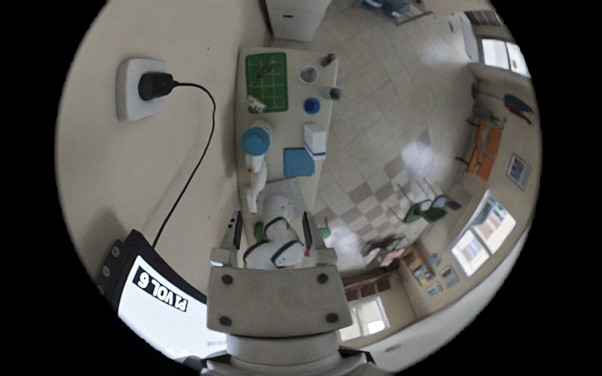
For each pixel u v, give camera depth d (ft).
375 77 4.336
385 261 7.186
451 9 1.249
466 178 5.917
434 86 4.443
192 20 0.610
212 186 1.509
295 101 2.113
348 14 3.407
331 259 0.277
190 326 0.245
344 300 0.168
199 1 0.551
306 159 2.456
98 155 0.204
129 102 0.305
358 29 3.643
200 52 0.892
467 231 4.601
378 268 10.894
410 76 4.306
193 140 1.080
